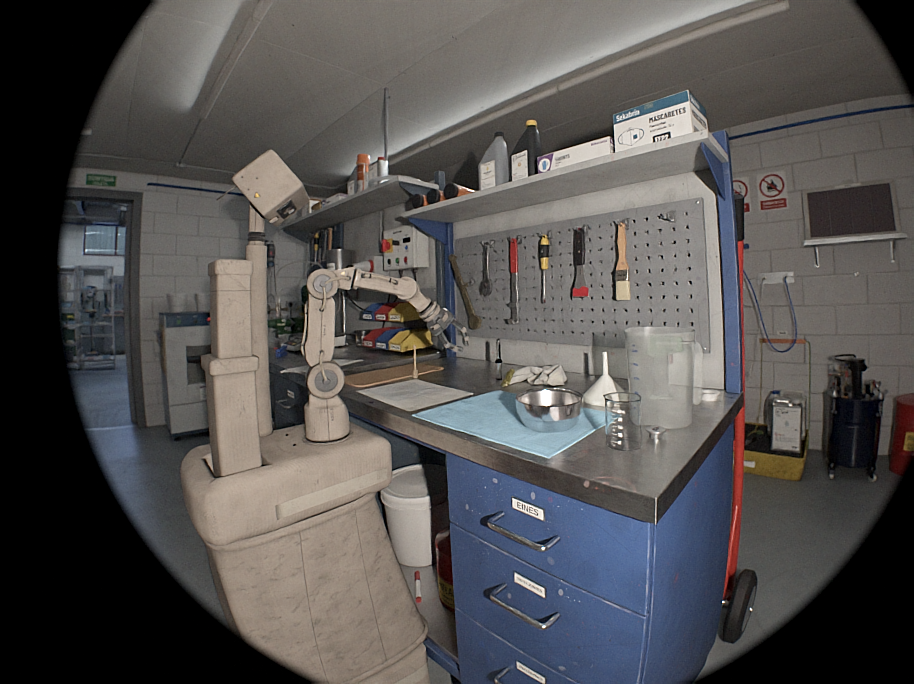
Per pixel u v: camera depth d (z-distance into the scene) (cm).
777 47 176.6
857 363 191.8
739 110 251.1
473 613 76.9
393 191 176.5
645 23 165.5
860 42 159.0
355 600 80.8
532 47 184.6
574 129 285.6
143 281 316.4
